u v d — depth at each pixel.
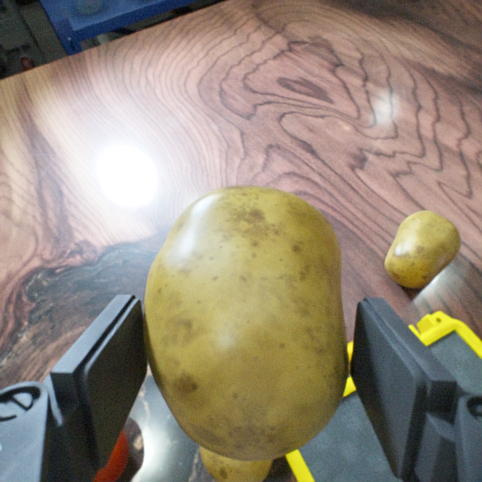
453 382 0.064
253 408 0.079
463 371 0.284
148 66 0.728
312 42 0.717
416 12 0.744
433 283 0.396
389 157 0.513
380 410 0.084
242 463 0.240
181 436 0.334
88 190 0.537
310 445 0.266
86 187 0.541
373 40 0.699
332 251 0.111
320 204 0.476
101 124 0.630
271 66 0.682
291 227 0.106
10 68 2.150
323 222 0.118
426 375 0.066
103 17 0.829
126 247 0.468
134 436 0.338
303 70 0.663
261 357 0.080
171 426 0.340
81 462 0.071
